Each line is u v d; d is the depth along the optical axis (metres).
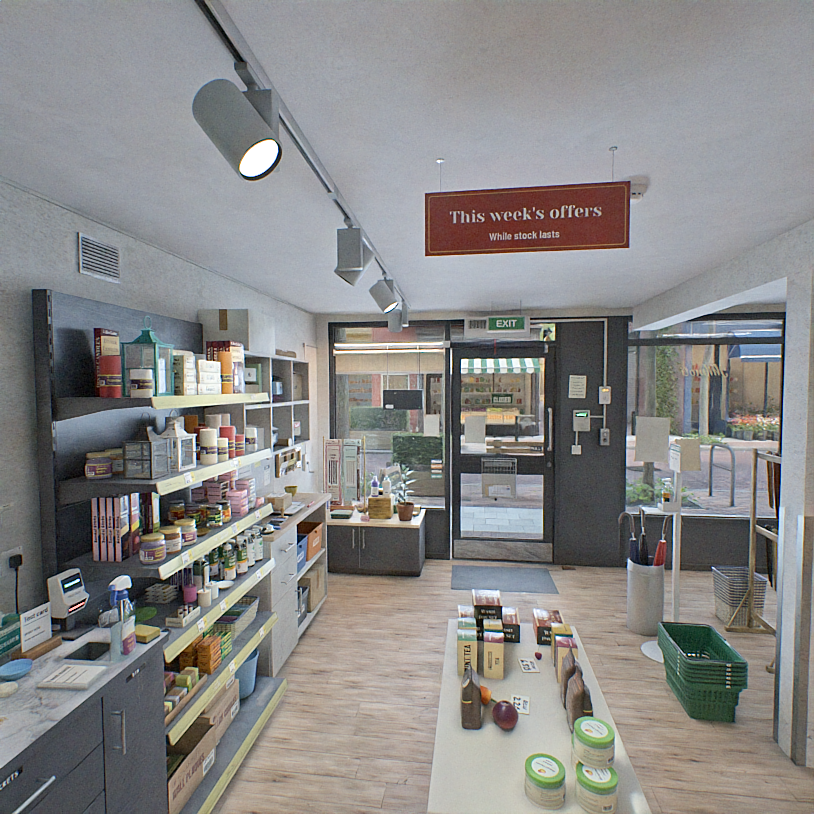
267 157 1.065
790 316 2.366
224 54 1.092
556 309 4.795
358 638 3.506
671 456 3.281
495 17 0.985
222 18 0.947
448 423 5.012
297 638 3.276
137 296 2.421
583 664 1.819
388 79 1.183
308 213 2.100
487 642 1.732
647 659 3.222
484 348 4.952
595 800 1.180
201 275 2.986
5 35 1.029
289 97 1.255
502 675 1.728
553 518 4.967
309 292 3.874
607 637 3.504
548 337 4.652
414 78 1.180
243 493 2.519
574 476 4.866
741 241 2.543
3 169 1.662
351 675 3.059
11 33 1.024
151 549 1.820
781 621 2.429
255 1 0.942
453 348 5.063
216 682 2.142
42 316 1.786
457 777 1.298
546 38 1.046
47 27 1.007
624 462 4.791
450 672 1.773
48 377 1.794
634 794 1.241
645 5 0.956
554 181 1.782
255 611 2.709
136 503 1.944
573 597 4.166
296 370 3.948
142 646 1.646
